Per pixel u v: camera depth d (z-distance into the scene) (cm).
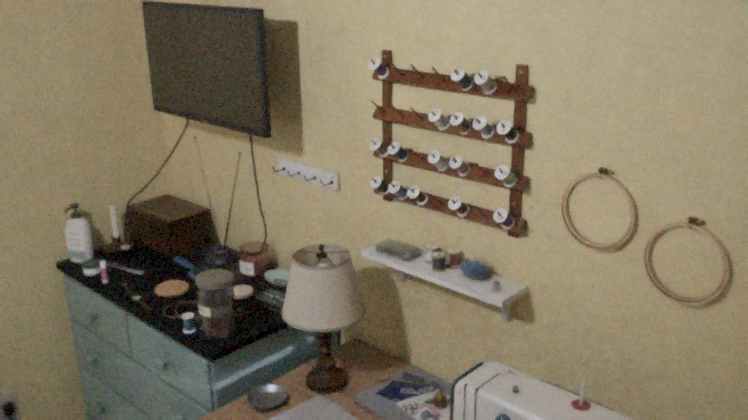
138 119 252.0
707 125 131.8
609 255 151.8
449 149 173.9
